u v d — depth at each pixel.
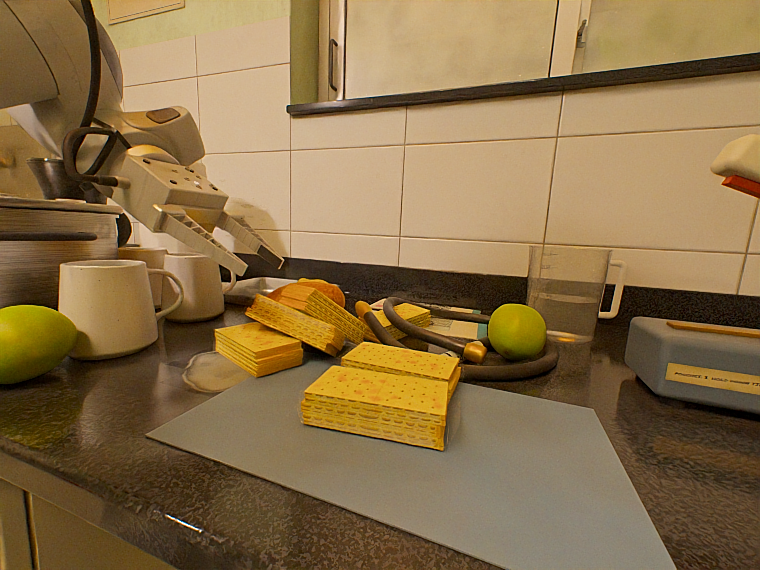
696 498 0.197
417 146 0.706
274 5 0.782
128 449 0.215
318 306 0.358
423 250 0.731
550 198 0.631
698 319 0.546
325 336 0.345
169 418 0.251
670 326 0.328
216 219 0.383
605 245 0.610
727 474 0.220
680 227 0.569
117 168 0.333
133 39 0.948
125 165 0.325
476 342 0.408
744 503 0.196
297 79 0.816
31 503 0.307
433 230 0.717
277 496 0.183
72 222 0.424
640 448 0.242
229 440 0.225
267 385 0.305
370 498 0.182
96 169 0.326
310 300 0.349
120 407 0.263
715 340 0.289
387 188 0.741
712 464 0.229
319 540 0.158
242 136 0.861
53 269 0.411
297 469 0.201
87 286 0.334
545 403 0.296
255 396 0.284
